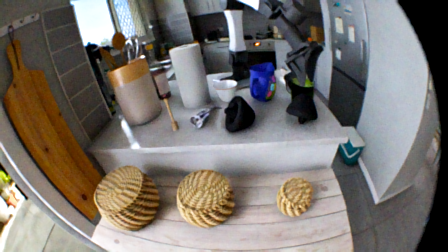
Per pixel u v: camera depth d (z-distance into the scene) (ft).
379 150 2.402
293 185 1.206
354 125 3.865
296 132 1.343
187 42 7.802
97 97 2.132
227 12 1.766
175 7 6.566
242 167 1.672
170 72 3.969
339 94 4.670
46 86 1.193
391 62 1.221
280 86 2.145
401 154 1.370
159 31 7.306
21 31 0.642
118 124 2.262
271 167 1.602
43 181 1.199
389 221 1.529
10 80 0.729
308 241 0.949
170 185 1.792
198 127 1.694
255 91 1.804
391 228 1.318
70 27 1.370
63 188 1.419
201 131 1.664
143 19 5.999
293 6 0.849
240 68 2.376
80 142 1.854
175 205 1.575
